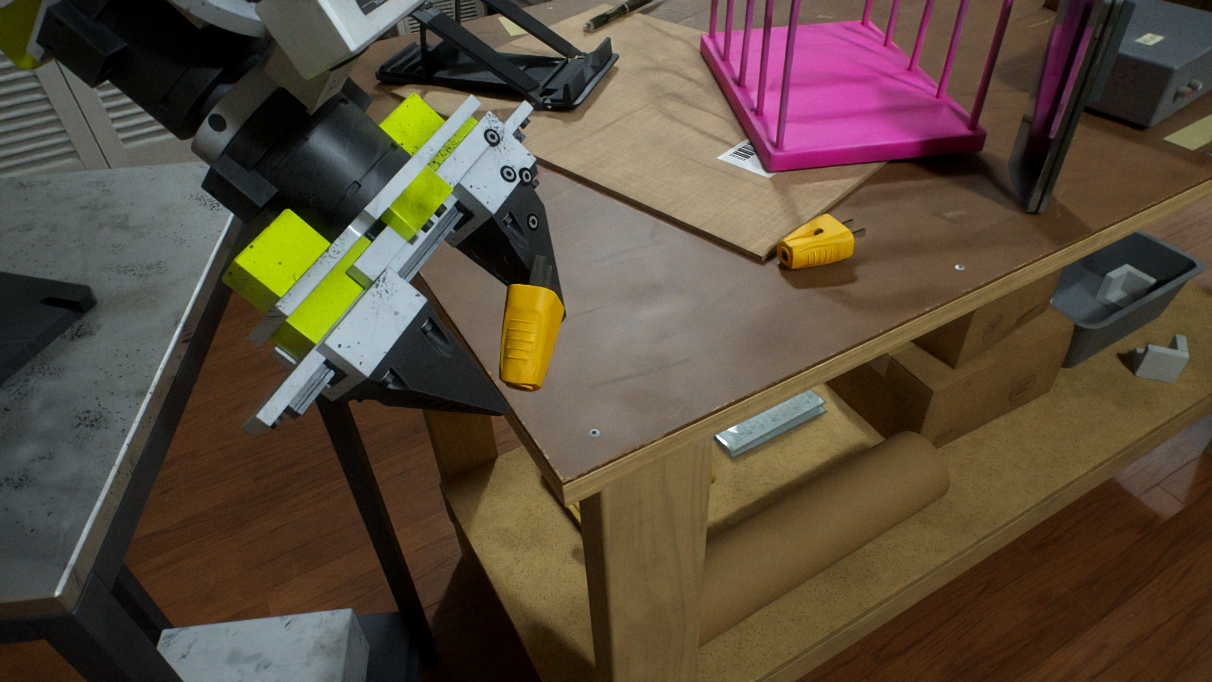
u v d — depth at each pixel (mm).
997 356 1143
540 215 379
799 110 658
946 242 549
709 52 762
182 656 992
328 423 866
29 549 389
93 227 606
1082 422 1241
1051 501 1165
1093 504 1414
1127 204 577
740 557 964
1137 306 1275
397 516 1447
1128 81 647
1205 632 1231
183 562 1389
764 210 579
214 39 290
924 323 504
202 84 289
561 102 702
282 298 285
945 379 1112
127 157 2181
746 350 474
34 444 440
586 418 438
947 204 585
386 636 1112
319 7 235
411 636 1130
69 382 477
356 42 242
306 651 991
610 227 578
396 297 312
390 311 309
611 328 494
